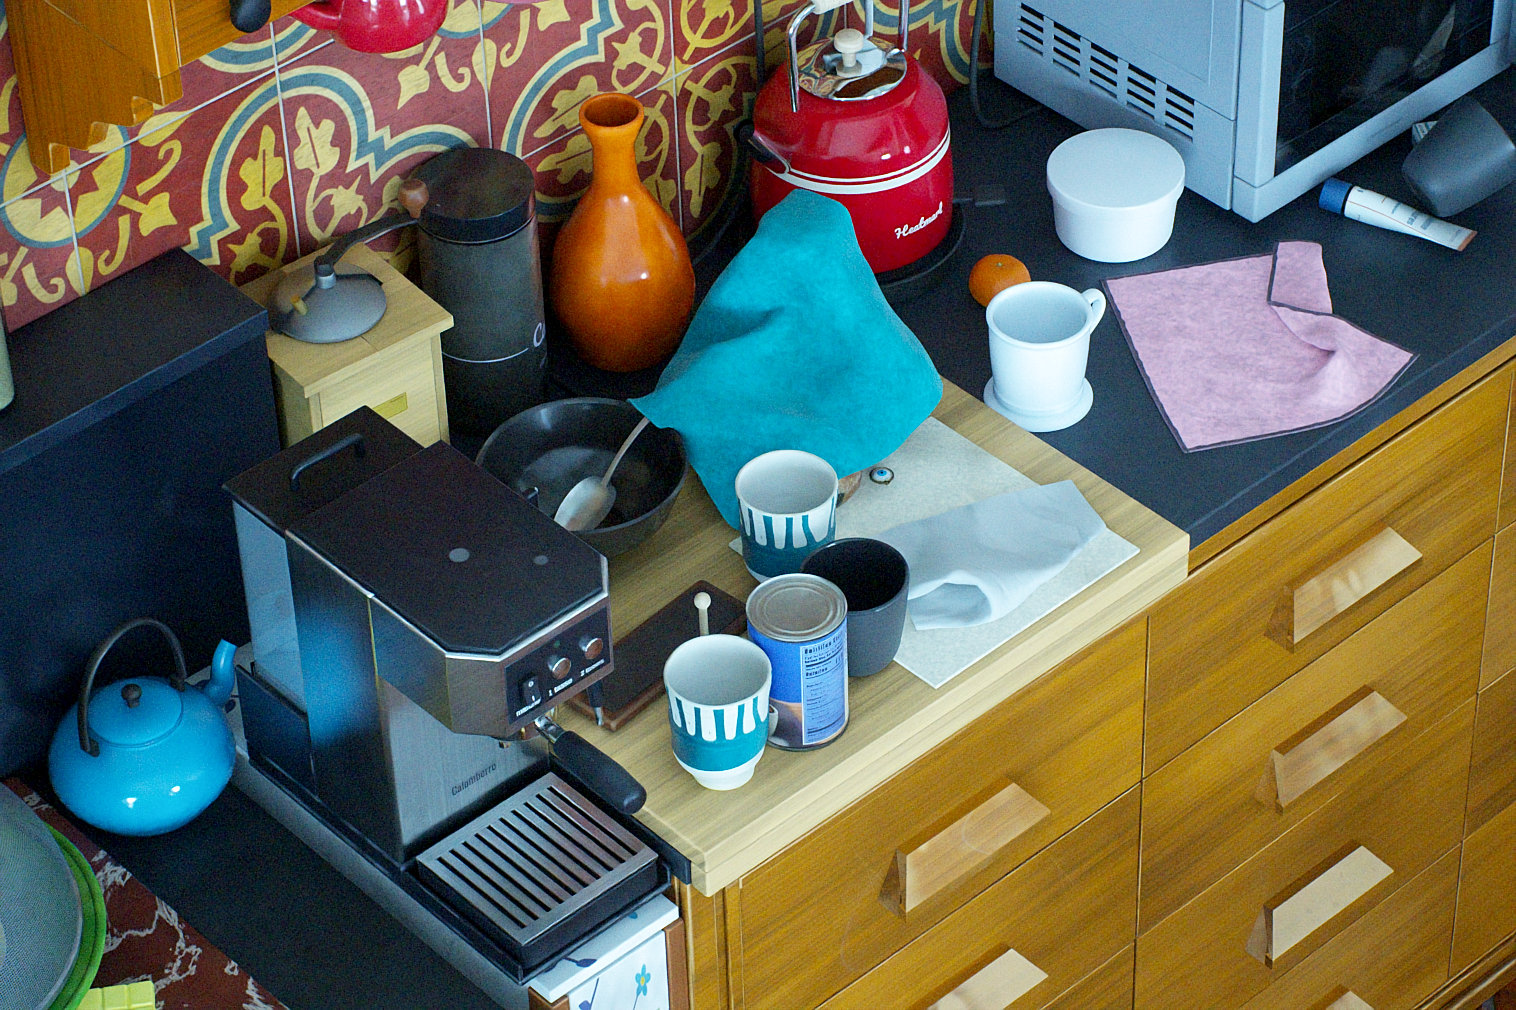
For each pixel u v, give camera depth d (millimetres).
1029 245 3777
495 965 3173
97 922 3084
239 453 3358
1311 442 3561
